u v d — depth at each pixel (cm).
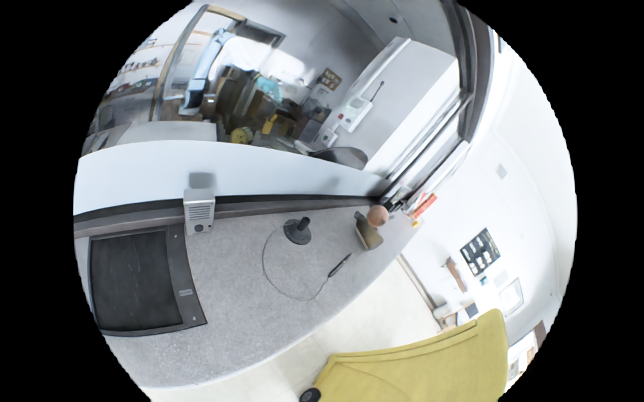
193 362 9.9
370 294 179.0
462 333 37.1
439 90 43.7
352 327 133.5
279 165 35.9
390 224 85.8
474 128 70.5
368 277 45.8
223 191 31.4
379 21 103.4
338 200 62.3
